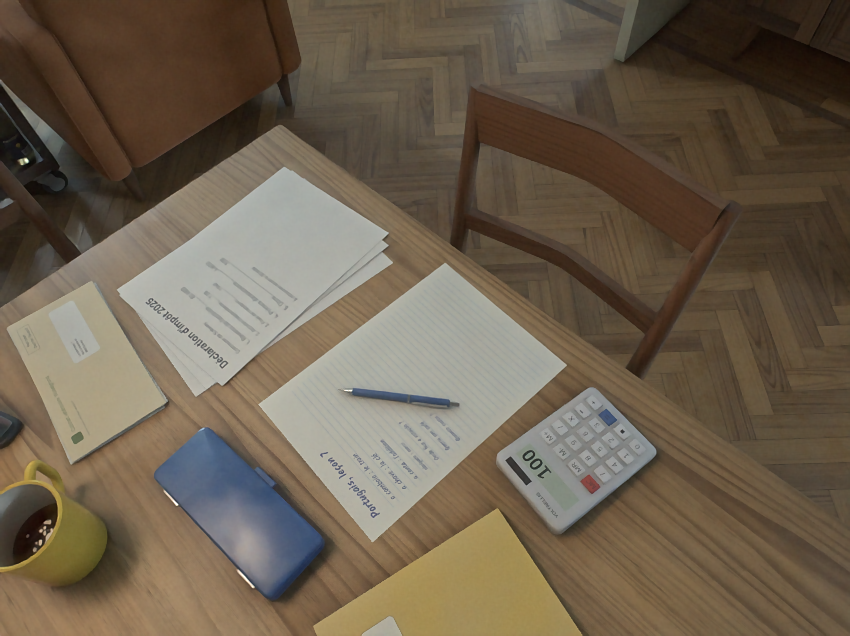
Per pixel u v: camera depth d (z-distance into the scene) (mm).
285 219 871
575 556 617
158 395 729
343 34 2369
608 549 619
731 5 2012
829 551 609
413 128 2069
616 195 820
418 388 724
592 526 632
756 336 1589
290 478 674
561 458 652
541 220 1829
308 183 907
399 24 2387
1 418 719
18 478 688
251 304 796
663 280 1694
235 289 810
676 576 603
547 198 1874
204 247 851
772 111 2030
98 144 1674
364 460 680
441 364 739
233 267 829
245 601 609
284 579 596
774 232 1764
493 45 2289
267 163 937
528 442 664
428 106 2124
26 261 1838
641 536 624
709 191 713
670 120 2030
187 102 1798
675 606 589
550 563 615
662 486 650
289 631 593
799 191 1842
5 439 706
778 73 2129
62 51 1484
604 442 664
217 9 1702
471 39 2314
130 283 824
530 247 972
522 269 1737
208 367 750
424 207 1878
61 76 1504
